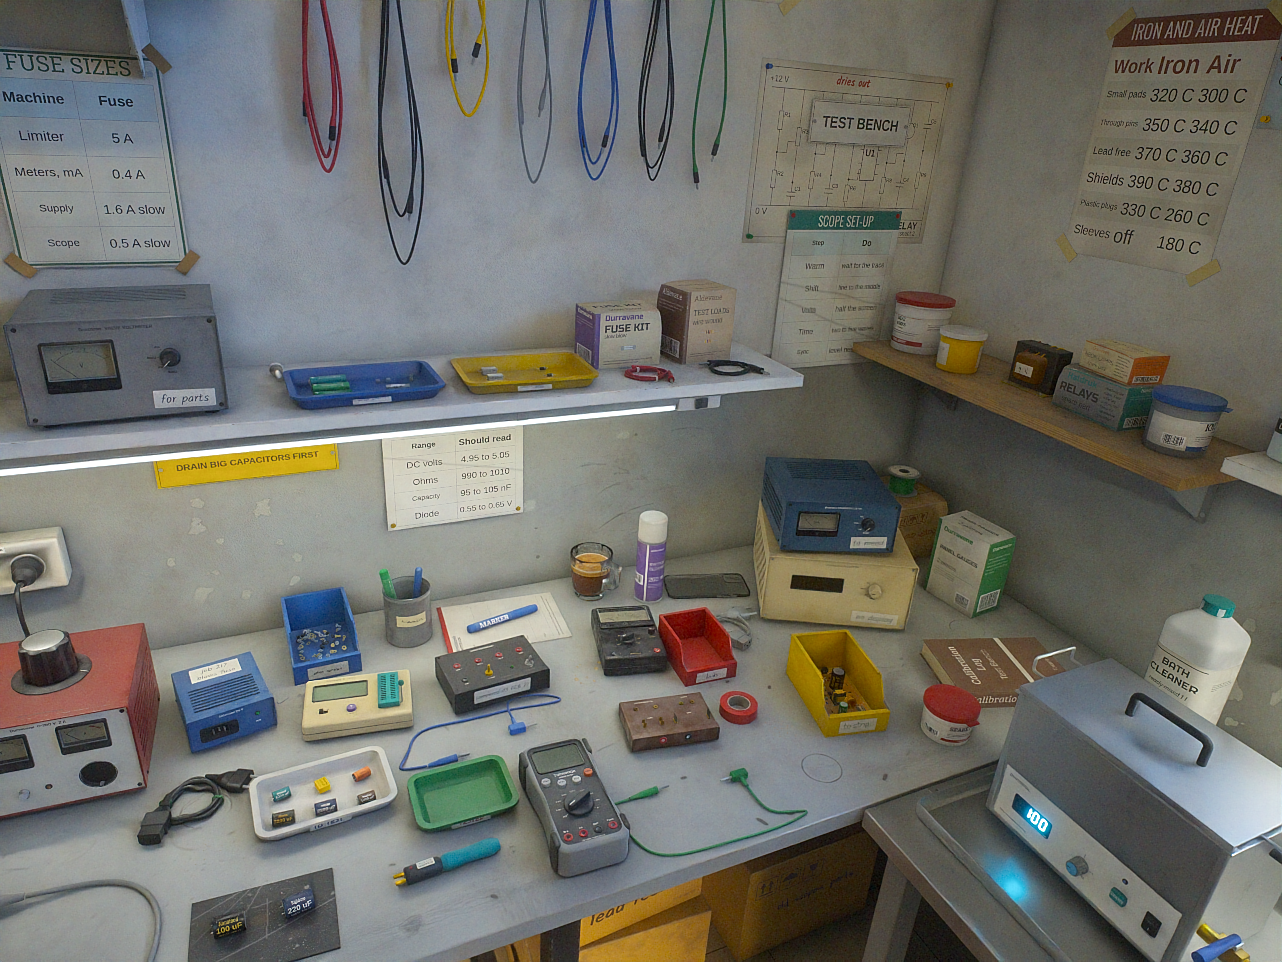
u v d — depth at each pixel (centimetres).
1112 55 134.4
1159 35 127.3
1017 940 95.7
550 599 155.5
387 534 144.8
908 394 182.6
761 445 171.3
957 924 98.8
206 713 113.9
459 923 93.7
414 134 121.7
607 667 134.7
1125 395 124.1
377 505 142.0
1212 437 126.6
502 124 126.2
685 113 137.2
